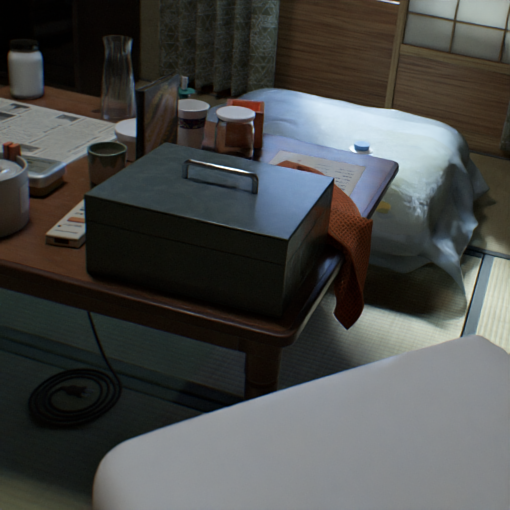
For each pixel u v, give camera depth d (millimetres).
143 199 1056
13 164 1199
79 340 1536
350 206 1443
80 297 1118
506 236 2301
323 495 590
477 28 2877
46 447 1259
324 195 1180
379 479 614
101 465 597
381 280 1941
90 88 2906
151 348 1545
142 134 1351
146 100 1336
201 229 1028
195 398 1423
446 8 2880
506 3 2814
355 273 1299
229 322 1035
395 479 616
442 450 656
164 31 3105
